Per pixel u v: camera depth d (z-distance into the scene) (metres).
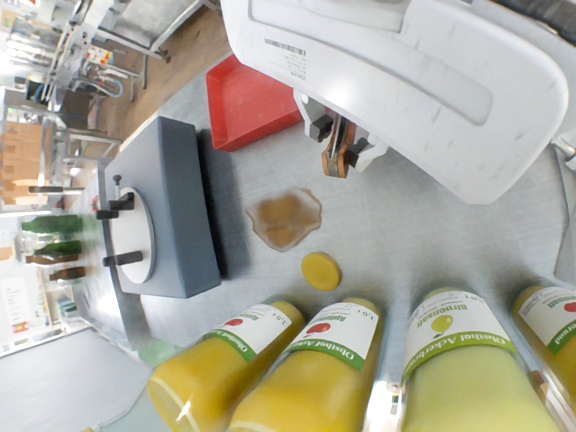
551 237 0.156
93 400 0.359
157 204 0.306
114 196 0.392
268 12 0.107
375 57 0.087
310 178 0.284
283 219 0.304
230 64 0.315
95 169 2.999
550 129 0.050
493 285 0.187
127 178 0.357
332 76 0.110
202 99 0.374
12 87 2.376
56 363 0.513
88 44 1.330
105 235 0.545
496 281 0.186
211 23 1.615
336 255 0.272
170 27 1.518
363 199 0.254
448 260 0.212
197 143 0.381
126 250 0.352
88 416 0.304
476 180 0.086
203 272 0.324
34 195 1.434
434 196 0.217
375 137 0.127
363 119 0.115
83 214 0.786
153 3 1.316
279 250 0.310
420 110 0.087
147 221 0.306
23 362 0.488
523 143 0.060
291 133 0.293
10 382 0.365
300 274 0.296
